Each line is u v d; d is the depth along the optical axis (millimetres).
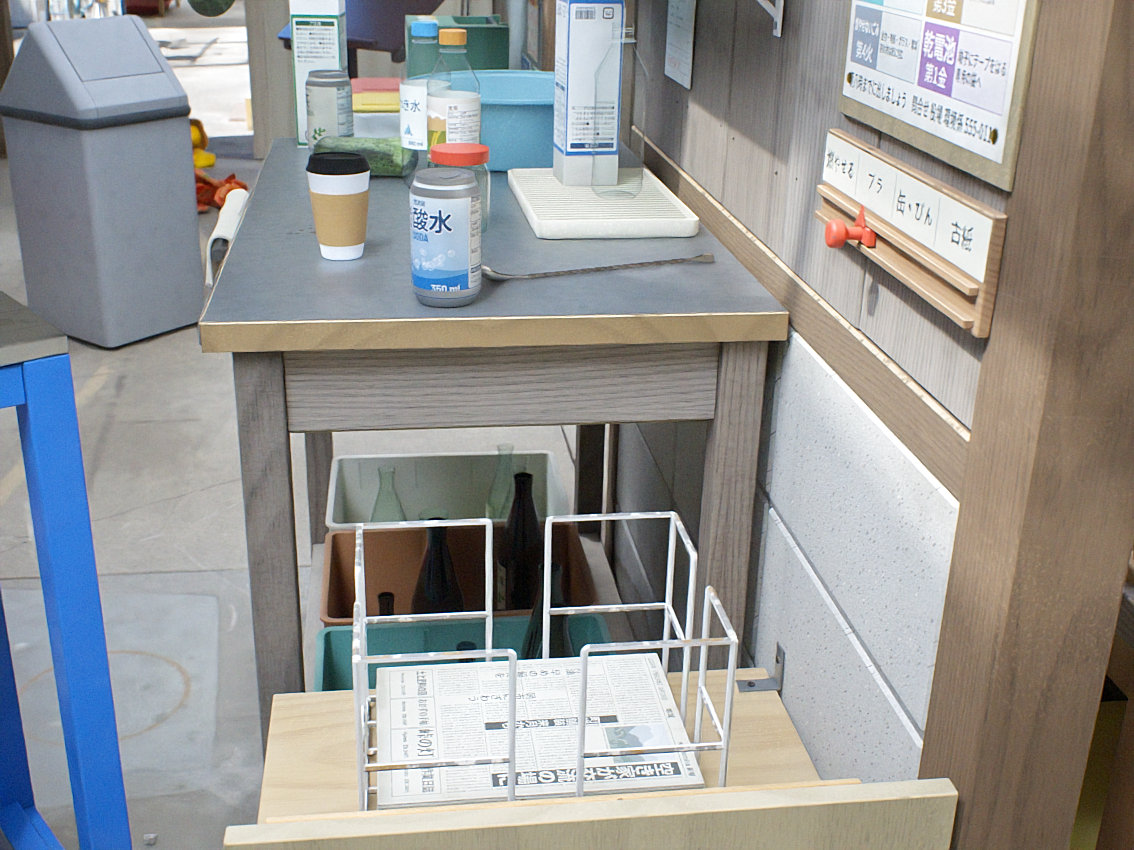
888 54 979
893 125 975
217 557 2469
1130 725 990
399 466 2184
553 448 2988
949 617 911
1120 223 741
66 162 3377
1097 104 713
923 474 953
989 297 826
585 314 1215
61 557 1076
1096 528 818
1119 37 700
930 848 904
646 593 2017
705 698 1123
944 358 917
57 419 1037
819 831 886
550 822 853
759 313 1236
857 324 1086
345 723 1249
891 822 891
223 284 1279
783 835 883
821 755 1202
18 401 1014
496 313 1211
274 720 1251
